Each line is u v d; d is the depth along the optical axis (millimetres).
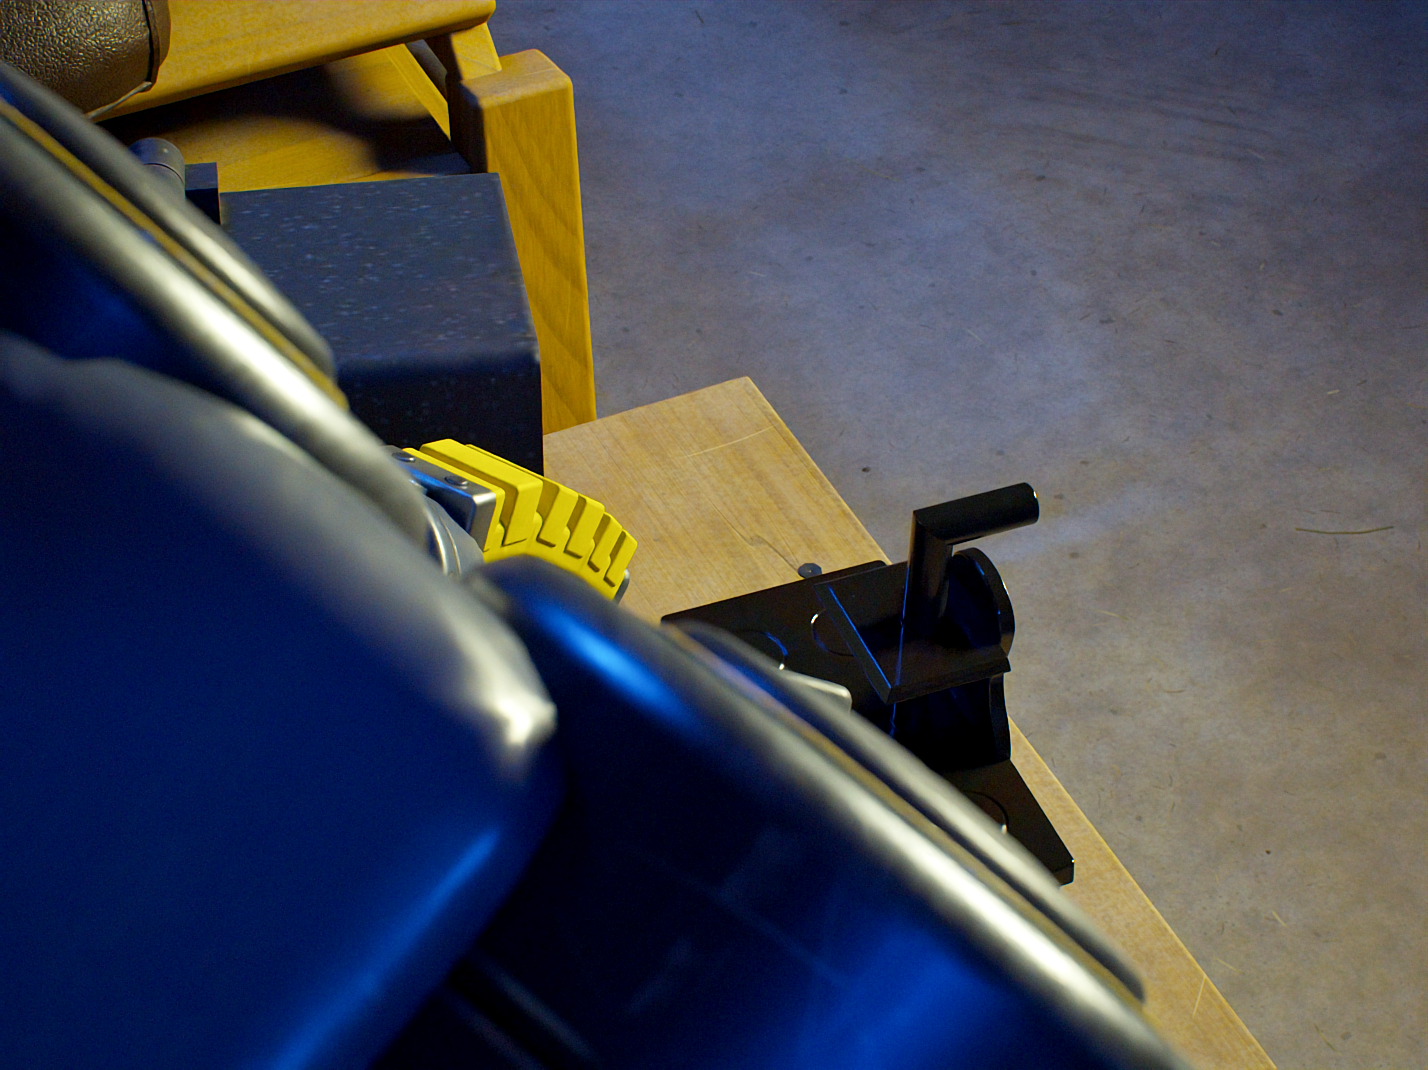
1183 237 2412
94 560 143
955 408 2251
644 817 142
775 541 966
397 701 142
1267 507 2182
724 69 2562
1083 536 2154
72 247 148
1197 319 2337
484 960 143
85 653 142
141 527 143
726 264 2367
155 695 142
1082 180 2463
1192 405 2262
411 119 1169
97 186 157
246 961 140
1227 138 2514
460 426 700
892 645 777
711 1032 139
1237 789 1981
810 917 140
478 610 149
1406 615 2105
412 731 141
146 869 141
